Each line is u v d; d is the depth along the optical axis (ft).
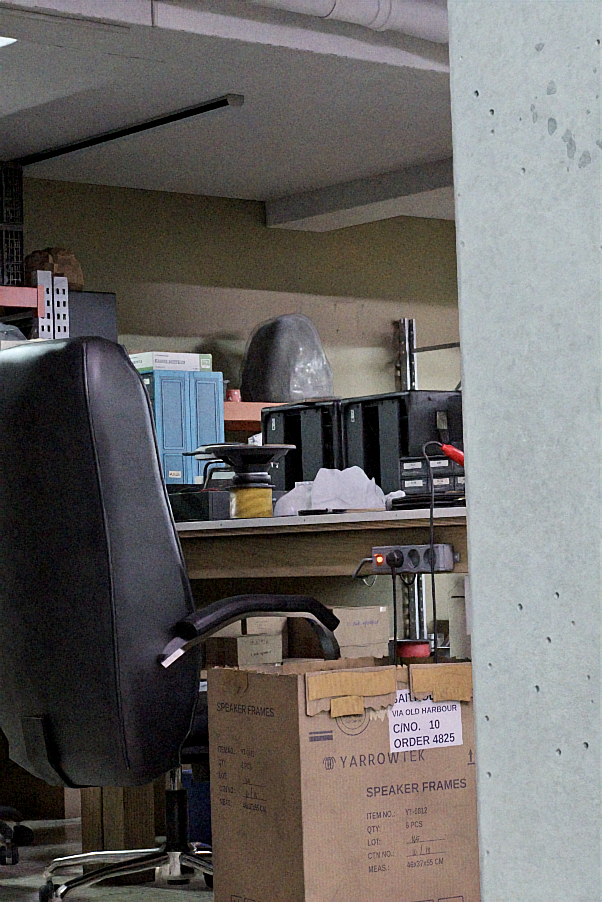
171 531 14.546
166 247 31.774
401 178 30.639
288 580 32.876
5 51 21.164
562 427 3.858
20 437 14.767
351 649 31.094
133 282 31.358
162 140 27.975
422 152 29.423
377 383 34.270
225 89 25.061
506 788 3.962
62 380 14.401
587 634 3.809
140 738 14.308
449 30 4.096
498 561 3.981
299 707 13.048
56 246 30.544
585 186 3.819
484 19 4.017
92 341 14.444
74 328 28.376
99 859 15.693
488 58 4.008
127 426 14.410
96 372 14.354
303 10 20.977
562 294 3.860
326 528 14.832
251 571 15.634
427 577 34.711
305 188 31.989
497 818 3.980
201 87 24.913
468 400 4.044
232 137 27.930
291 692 13.123
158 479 14.525
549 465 3.882
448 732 13.569
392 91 23.626
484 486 4.010
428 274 35.117
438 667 13.529
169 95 25.284
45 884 16.982
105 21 20.158
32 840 19.359
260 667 14.286
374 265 34.376
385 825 13.302
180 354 22.819
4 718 15.377
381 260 34.479
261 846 13.480
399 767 13.374
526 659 3.924
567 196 3.852
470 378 4.040
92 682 14.338
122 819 16.813
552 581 3.875
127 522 14.342
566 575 3.849
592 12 3.808
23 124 26.673
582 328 3.822
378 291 34.398
